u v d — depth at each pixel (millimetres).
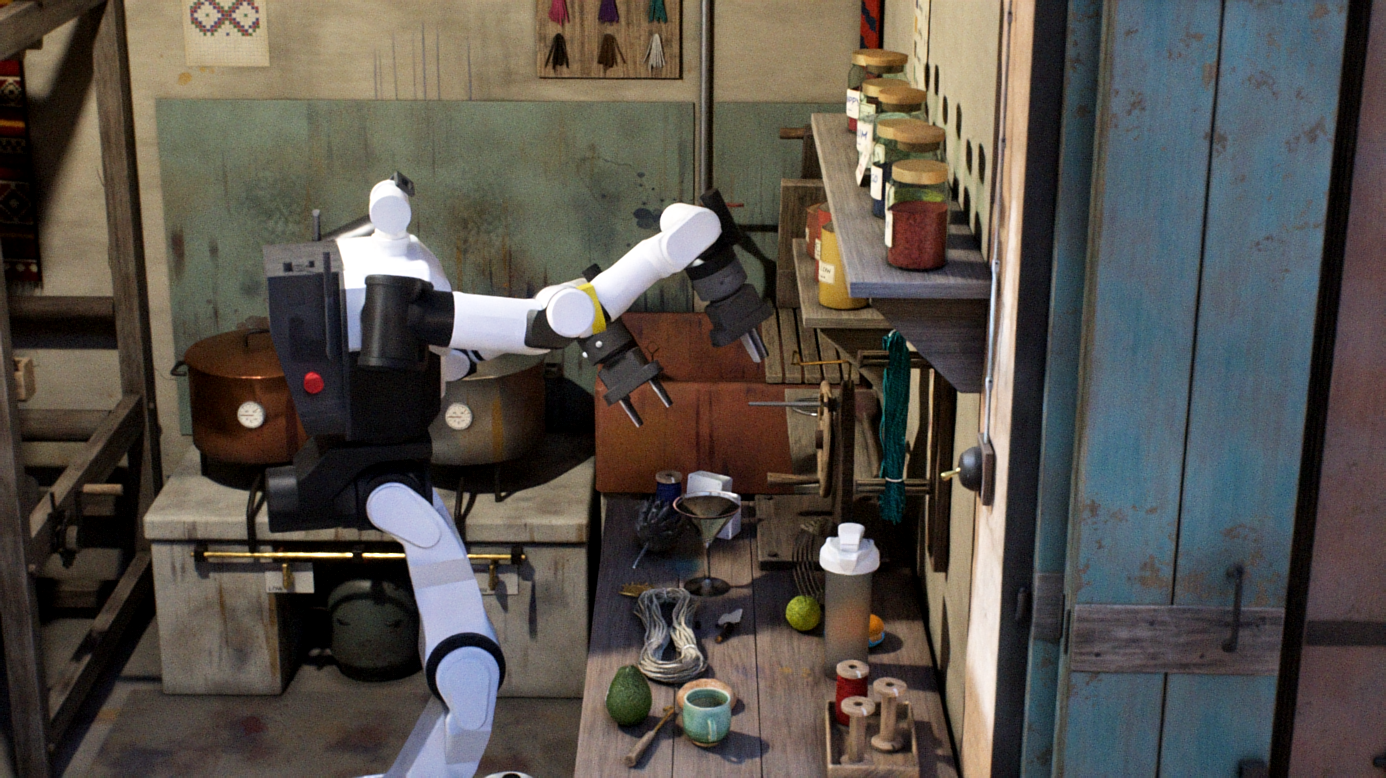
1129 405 2488
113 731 4747
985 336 2847
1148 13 2341
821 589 3601
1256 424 2490
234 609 4839
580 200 5104
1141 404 2487
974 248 2882
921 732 3126
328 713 4832
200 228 5135
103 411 5035
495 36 4984
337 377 3457
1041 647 2690
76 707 4617
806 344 4863
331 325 3386
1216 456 2504
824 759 3049
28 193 5072
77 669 4660
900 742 3067
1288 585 2665
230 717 4812
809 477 3816
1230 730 2619
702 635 3431
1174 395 2482
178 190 5105
